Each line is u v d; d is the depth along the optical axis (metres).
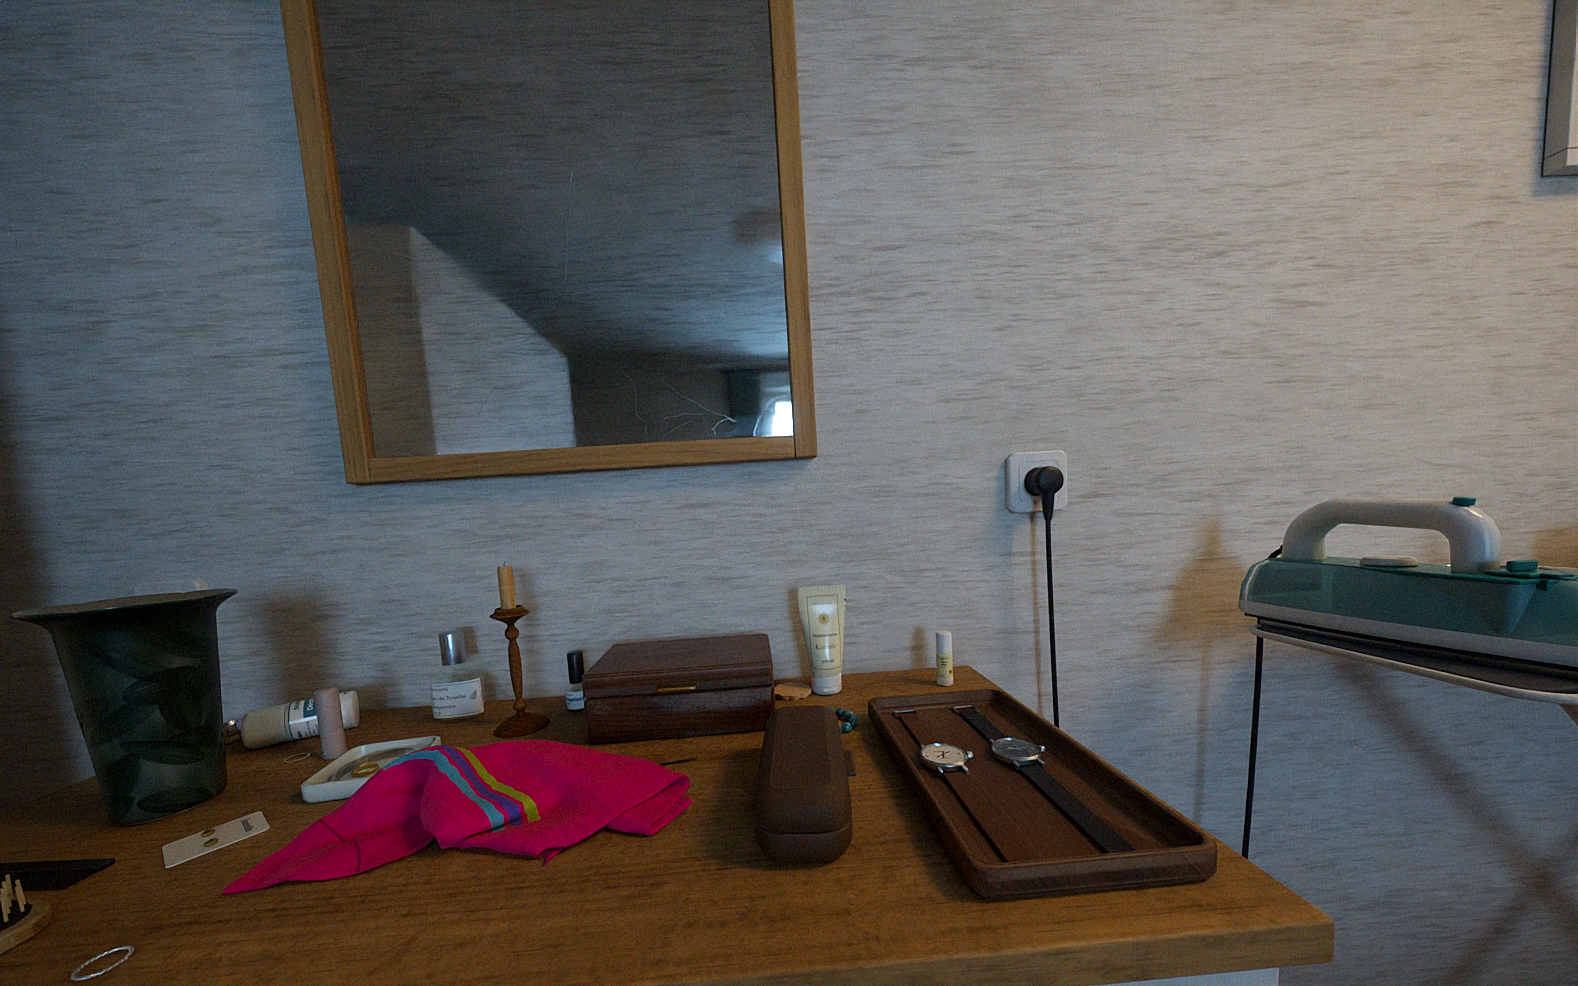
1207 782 0.743
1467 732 0.754
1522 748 0.760
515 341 0.636
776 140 0.626
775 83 0.613
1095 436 0.690
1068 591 0.708
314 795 0.441
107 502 0.644
